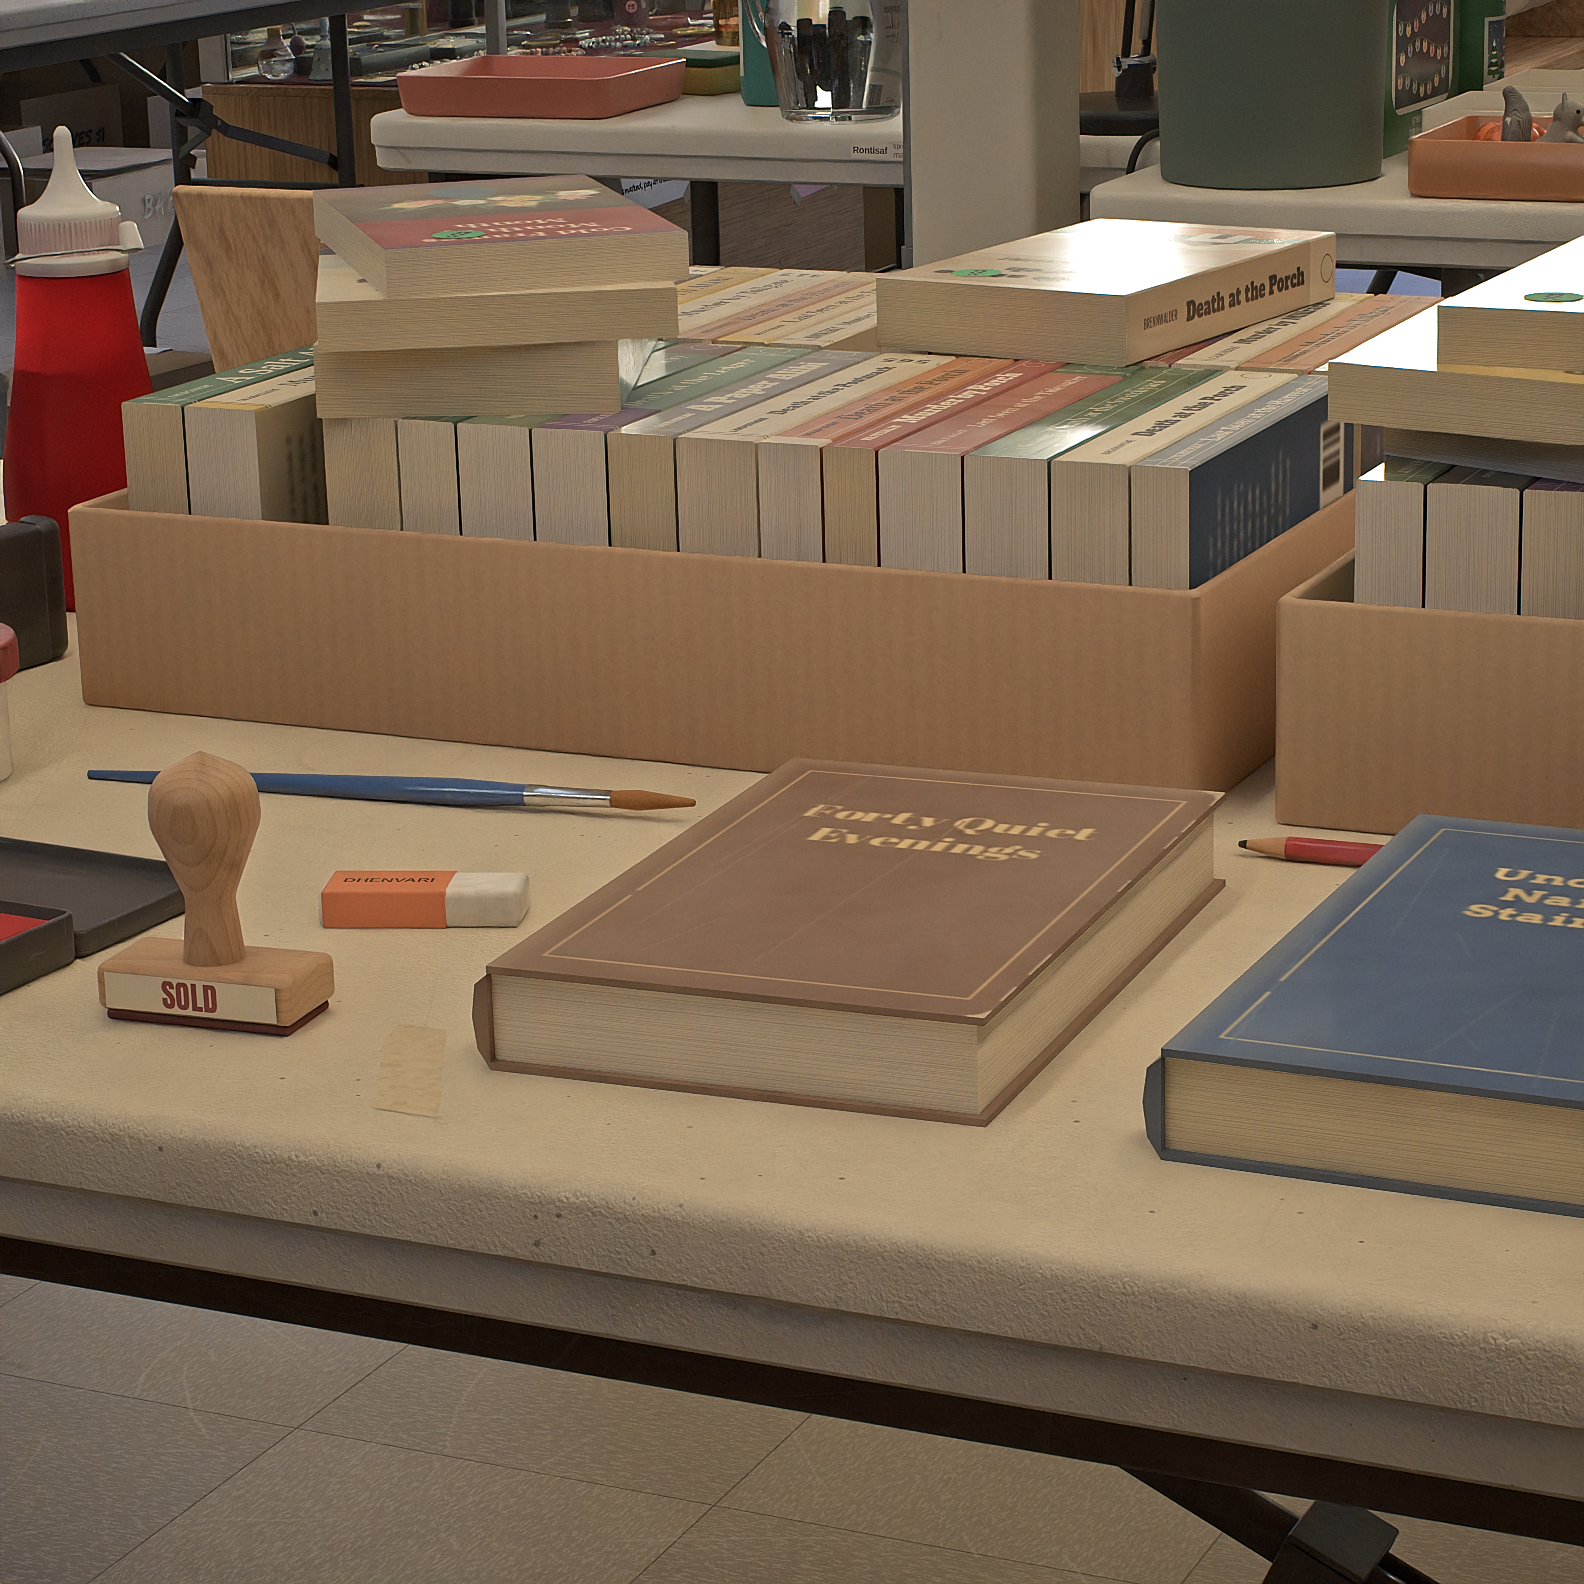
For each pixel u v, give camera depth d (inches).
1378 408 50.20
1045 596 51.80
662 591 54.20
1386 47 111.26
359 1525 98.16
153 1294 45.12
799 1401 41.79
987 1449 101.32
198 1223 42.25
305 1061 43.61
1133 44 132.19
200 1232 42.28
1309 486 55.63
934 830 47.29
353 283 56.60
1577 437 48.68
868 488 53.05
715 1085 42.27
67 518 64.14
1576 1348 35.81
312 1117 41.92
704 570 53.84
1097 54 132.81
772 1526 97.49
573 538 55.17
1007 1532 96.84
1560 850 45.83
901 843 46.81
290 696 57.24
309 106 227.33
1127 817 47.59
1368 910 43.87
